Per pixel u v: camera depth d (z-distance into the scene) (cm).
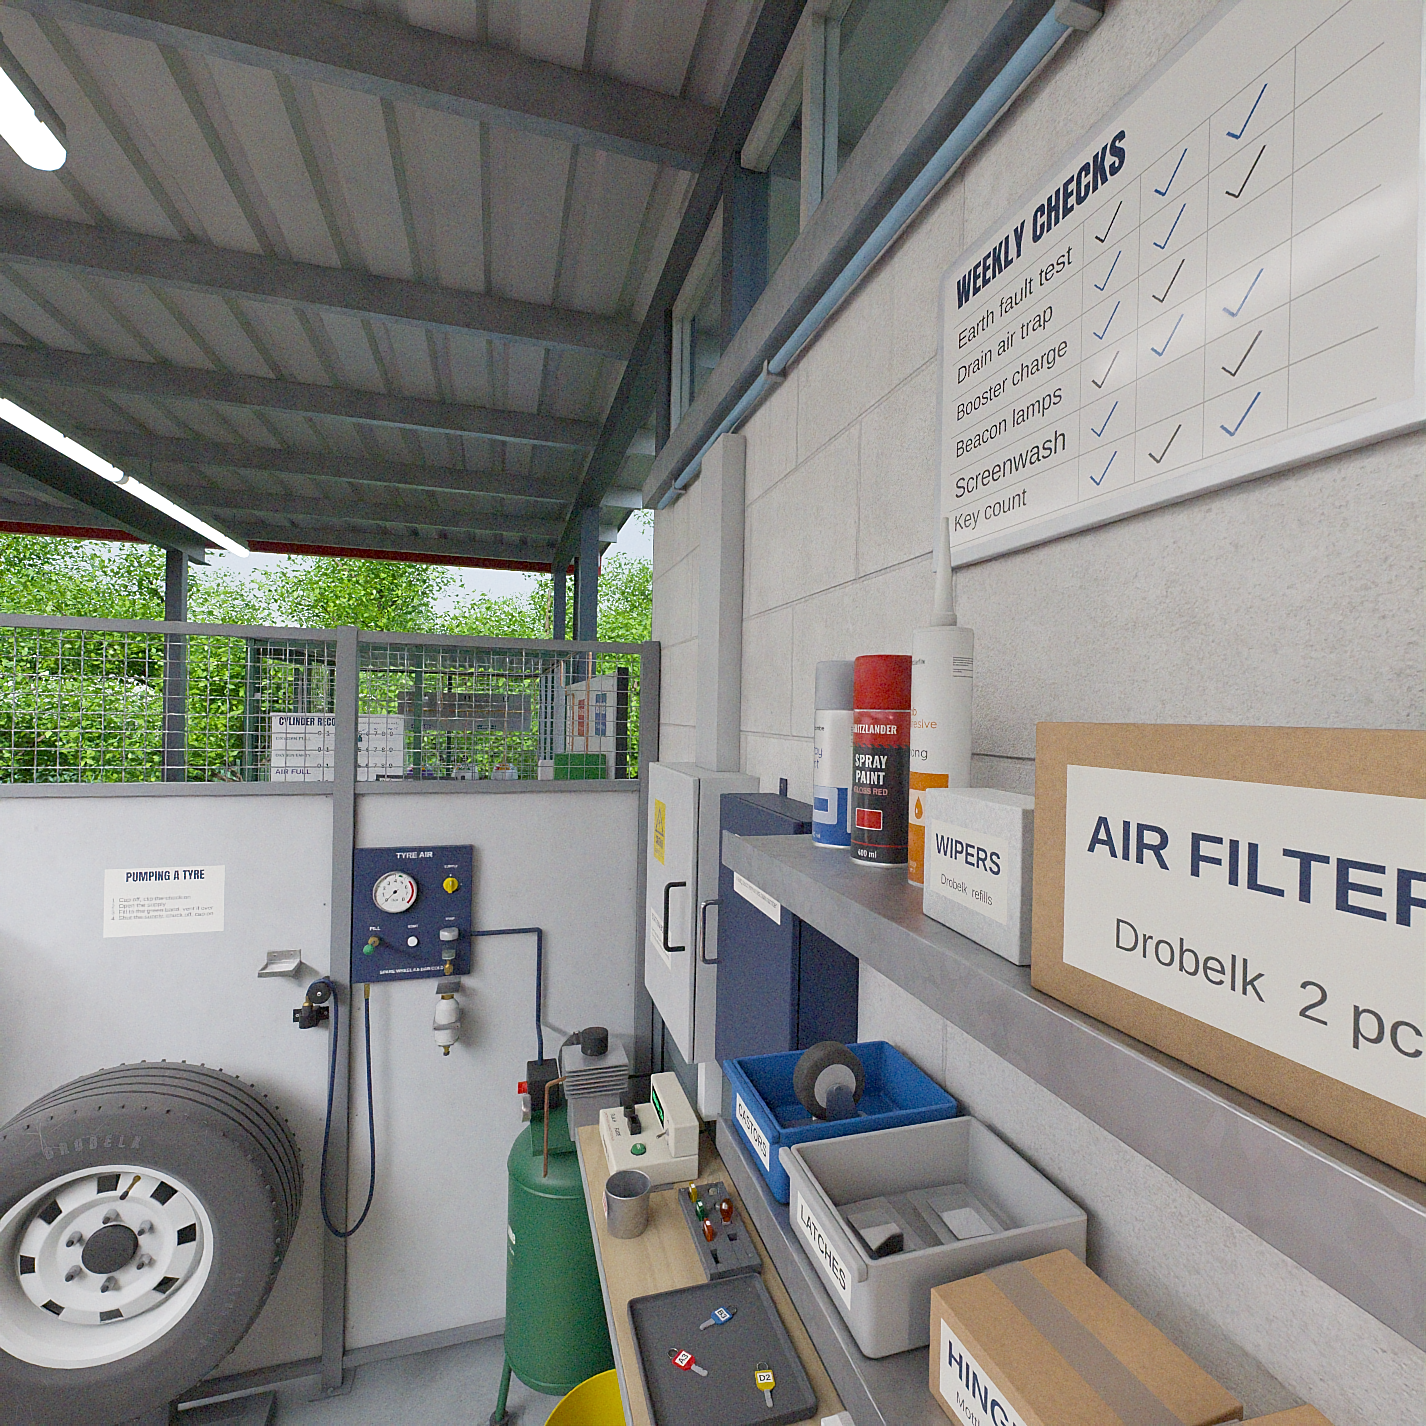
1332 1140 24.8
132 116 204.8
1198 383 50.3
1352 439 41.1
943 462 79.1
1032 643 67.2
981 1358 45.1
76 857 180.4
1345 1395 41.6
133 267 250.2
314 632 193.4
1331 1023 25.0
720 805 125.8
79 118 201.5
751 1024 108.6
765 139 160.9
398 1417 188.5
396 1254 202.2
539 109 180.2
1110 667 58.5
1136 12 57.4
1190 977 29.9
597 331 296.0
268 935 192.6
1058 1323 47.2
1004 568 71.1
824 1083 76.0
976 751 74.7
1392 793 23.5
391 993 201.4
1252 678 47.5
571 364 339.7
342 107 195.9
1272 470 45.7
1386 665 40.4
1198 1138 26.4
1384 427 39.6
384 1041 200.9
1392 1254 20.7
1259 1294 46.3
